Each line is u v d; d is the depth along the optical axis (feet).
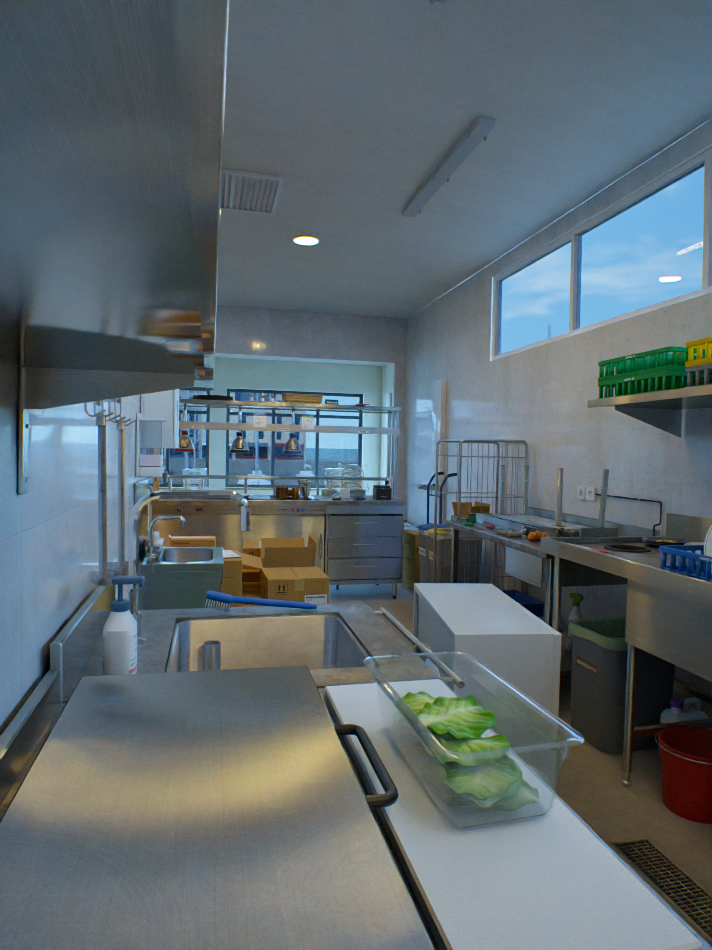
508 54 8.291
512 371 16.262
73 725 2.674
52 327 1.935
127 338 2.113
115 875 1.729
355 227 15.030
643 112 9.593
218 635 5.171
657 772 8.429
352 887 1.711
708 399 8.370
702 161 9.994
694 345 7.792
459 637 6.369
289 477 24.415
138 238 1.095
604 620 9.998
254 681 3.256
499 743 2.494
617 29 7.702
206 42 0.478
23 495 3.021
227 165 11.827
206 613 5.282
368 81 9.008
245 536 17.276
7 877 1.700
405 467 25.154
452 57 8.395
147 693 3.055
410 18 7.636
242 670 3.415
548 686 6.460
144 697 3.004
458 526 13.863
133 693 3.049
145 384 3.062
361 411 18.987
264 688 3.163
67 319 1.809
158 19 0.526
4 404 2.719
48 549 3.505
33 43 0.558
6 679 2.781
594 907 1.804
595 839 2.137
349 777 2.307
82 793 2.144
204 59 0.500
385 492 18.309
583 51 8.167
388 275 19.082
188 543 11.110
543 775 6.488
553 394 14.279
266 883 1.718
